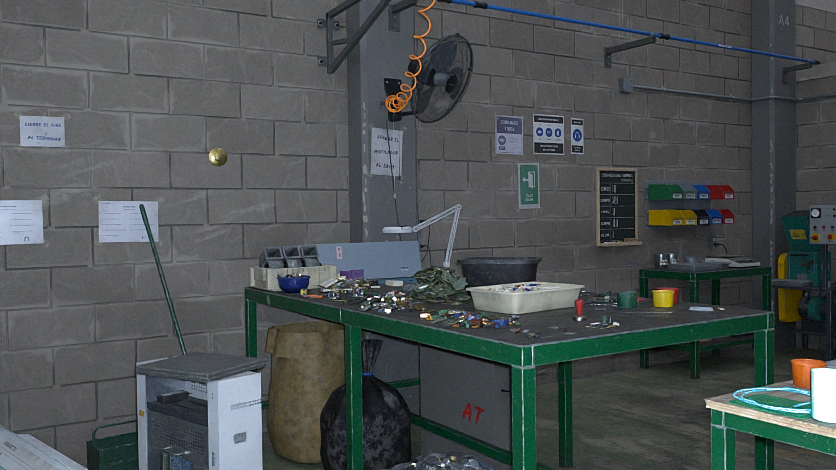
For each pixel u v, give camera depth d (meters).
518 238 5.446
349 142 4.677
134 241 4.027
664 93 6.262
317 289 3.940
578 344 2.297
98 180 3.931
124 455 3.774
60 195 3.834
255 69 4.377
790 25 6.839
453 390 3.785
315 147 4.583
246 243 4.361
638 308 2.978
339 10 4.454
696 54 6.471
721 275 5.832
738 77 6.791
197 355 2.872
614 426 4.470
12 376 3.732
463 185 5.179
